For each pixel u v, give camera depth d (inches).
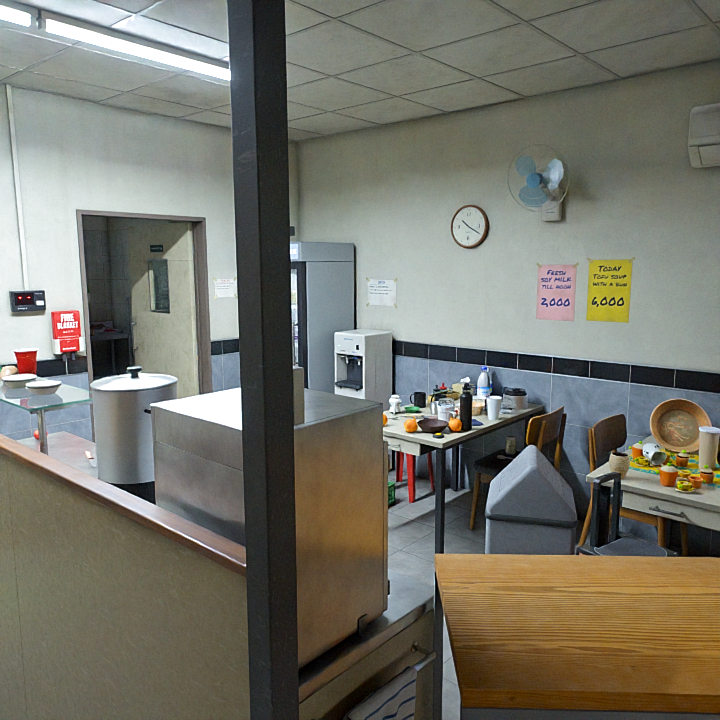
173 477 55.36
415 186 187.55
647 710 42.01
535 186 150.55
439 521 138.51
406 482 193.53
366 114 178.47
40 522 68.91
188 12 106.29
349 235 207.18
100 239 310.47
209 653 48.89
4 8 101.76
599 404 157.82
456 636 47.89
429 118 181.65
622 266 150.59
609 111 148.70
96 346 314.13
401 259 194.09
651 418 128.09
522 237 166.72
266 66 37.82
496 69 137.78
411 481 176.73
